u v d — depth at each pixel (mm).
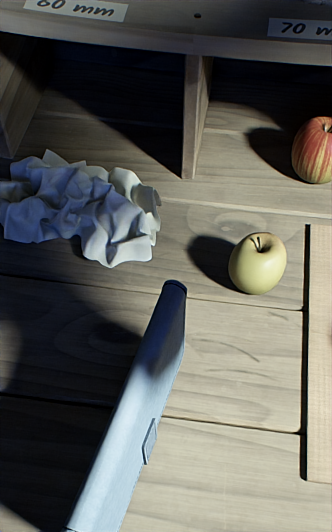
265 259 482
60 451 430
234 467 425
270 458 430
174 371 438
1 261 539
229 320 505
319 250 549
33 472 421
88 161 625
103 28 487
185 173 604
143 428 376
